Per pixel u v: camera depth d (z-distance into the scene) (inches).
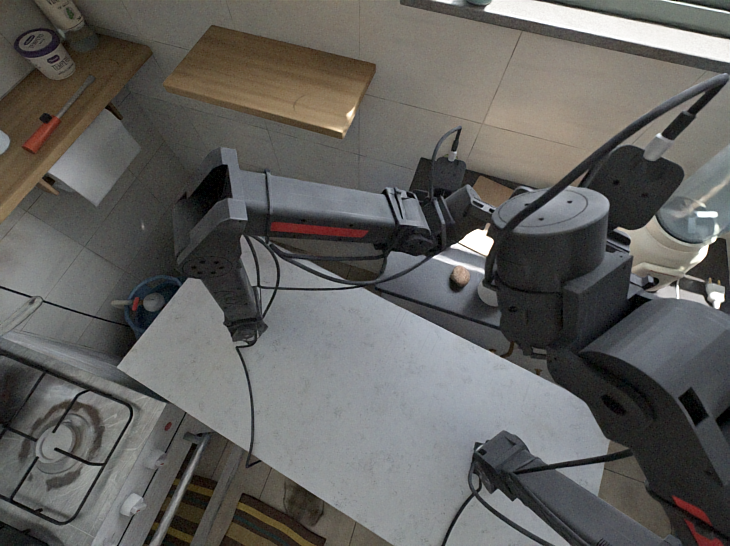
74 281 41.95
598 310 7.66
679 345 6.36
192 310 27.68
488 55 23.97
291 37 27.78
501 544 21.72
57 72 30.04
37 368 27.00
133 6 30.21
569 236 6.82
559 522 13.39
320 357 26.27
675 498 7.40
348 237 15.55
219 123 40.99
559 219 7.18
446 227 17.56
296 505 51.30
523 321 9.03
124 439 25.66
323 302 28.03
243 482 52.45
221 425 24.33
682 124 7.57
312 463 23.43
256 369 25.88
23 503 24.01
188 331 26.99
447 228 17.88
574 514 13.94
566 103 25.14
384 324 27.34
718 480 5.95
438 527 22.05
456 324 32.29
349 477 23.12
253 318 22.34
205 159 12.40
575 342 7.79
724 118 22.57
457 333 34.68
